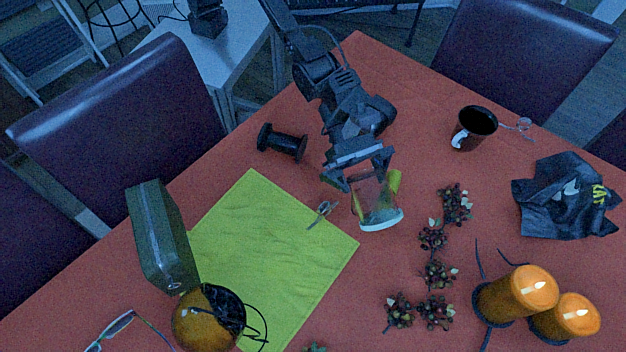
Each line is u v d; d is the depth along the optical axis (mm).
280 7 669
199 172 897
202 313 513
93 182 795
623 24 2563
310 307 736
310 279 766
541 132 1005
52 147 704
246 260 783
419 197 883
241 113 1989
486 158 953
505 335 723
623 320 746
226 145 943
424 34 2421
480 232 840
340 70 642
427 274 763
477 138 869
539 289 594
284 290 752
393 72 1113
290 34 659
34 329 696
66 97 718
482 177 921
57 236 793
